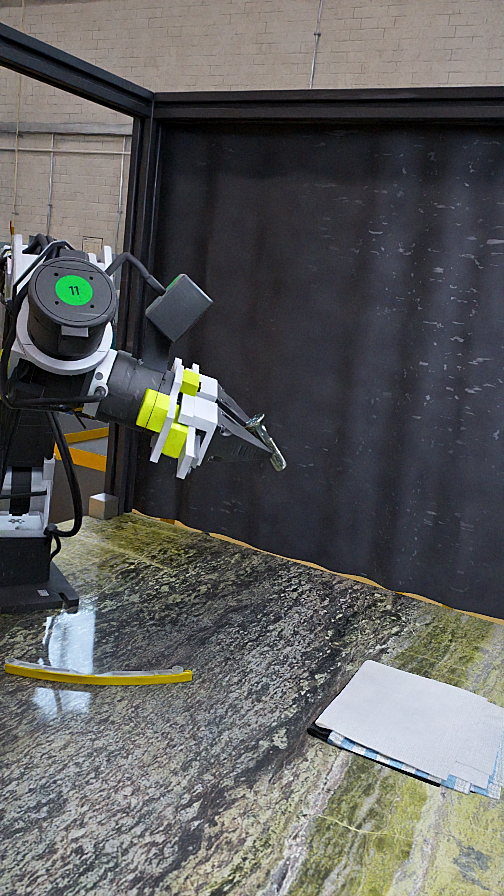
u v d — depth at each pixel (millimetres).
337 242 1189
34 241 631
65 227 7106
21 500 999
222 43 6150
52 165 7060
